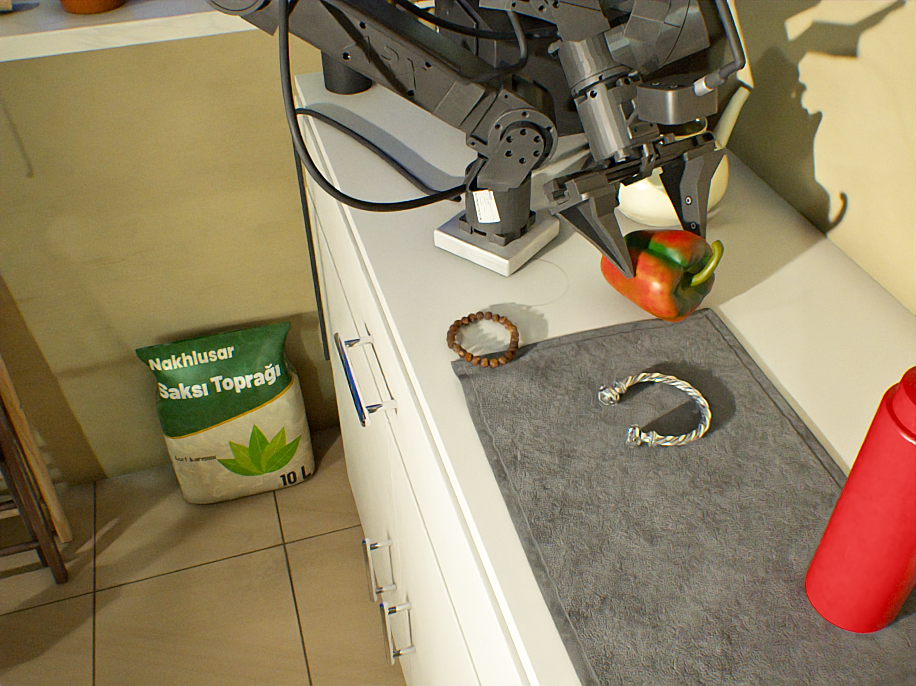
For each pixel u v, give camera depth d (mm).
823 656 520
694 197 743
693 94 638
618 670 515
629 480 623
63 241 1392
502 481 624
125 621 1493
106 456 1697
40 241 1381
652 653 523
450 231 834
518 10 681
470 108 732
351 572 1559
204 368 1507
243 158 1393
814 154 844
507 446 650
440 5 1001
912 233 742
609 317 764
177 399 1511
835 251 832
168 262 1471
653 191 820
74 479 1709
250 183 1424
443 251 843
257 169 1412
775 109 887
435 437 674
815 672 512
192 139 1349
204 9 1087
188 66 1278
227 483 1647
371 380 950
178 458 1594
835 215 832
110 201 1373
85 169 1329
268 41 1290
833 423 664
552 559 574
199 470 1611
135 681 1411
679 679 510
